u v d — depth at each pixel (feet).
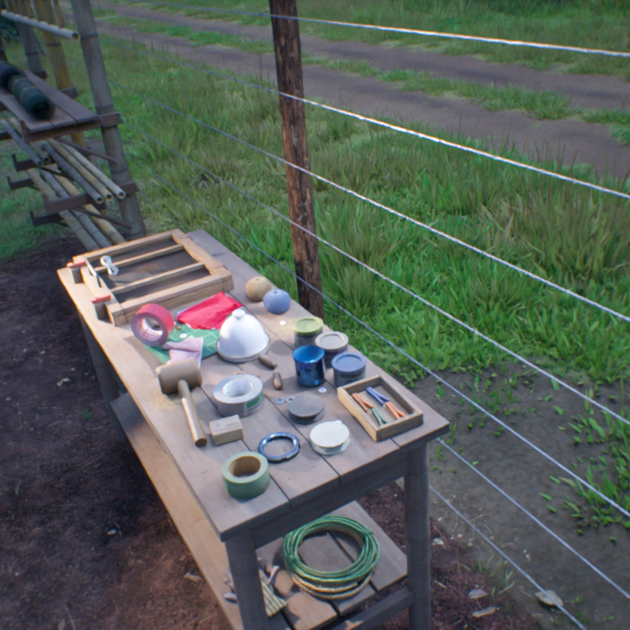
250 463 5.065
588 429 9.121
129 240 13.047
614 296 11.746
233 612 6.297
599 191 16.428
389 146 19.629
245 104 26.515
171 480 7.912
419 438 5.286
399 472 5.616
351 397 5.753
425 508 5.870
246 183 19.078
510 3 46.049
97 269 8.155
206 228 16.837
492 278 13.058
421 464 5.612
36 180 16.882
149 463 8.205
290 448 5.298
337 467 5.066
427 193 17.188
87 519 8.501
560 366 10.529
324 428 5.337
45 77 17.017
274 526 5.130
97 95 11.717
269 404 5.815
